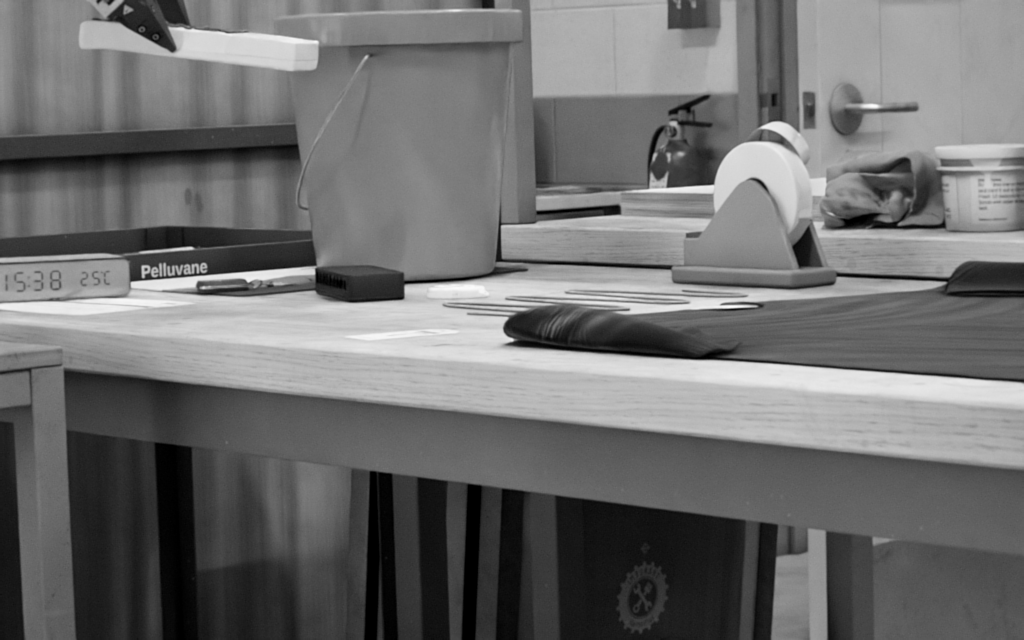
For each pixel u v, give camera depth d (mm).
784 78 6012
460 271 2870
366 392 2178
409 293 2732
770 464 1905
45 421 2347
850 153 2952
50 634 2359
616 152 6345
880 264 2784
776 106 6017
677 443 1969
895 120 4624
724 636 3651
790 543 6106
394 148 2824
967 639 4823
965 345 2026
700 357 2021
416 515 3199
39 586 2354
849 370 1925
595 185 6404
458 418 2142
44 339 2513
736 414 1887
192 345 2345
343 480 3885
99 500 3608
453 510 3400
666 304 2514
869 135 4579
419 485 3197
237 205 3739
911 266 2755
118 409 2483
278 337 2304
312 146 2812
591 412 1992
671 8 6113
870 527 1843
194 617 3621
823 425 1830
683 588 3581
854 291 2595
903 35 4630
